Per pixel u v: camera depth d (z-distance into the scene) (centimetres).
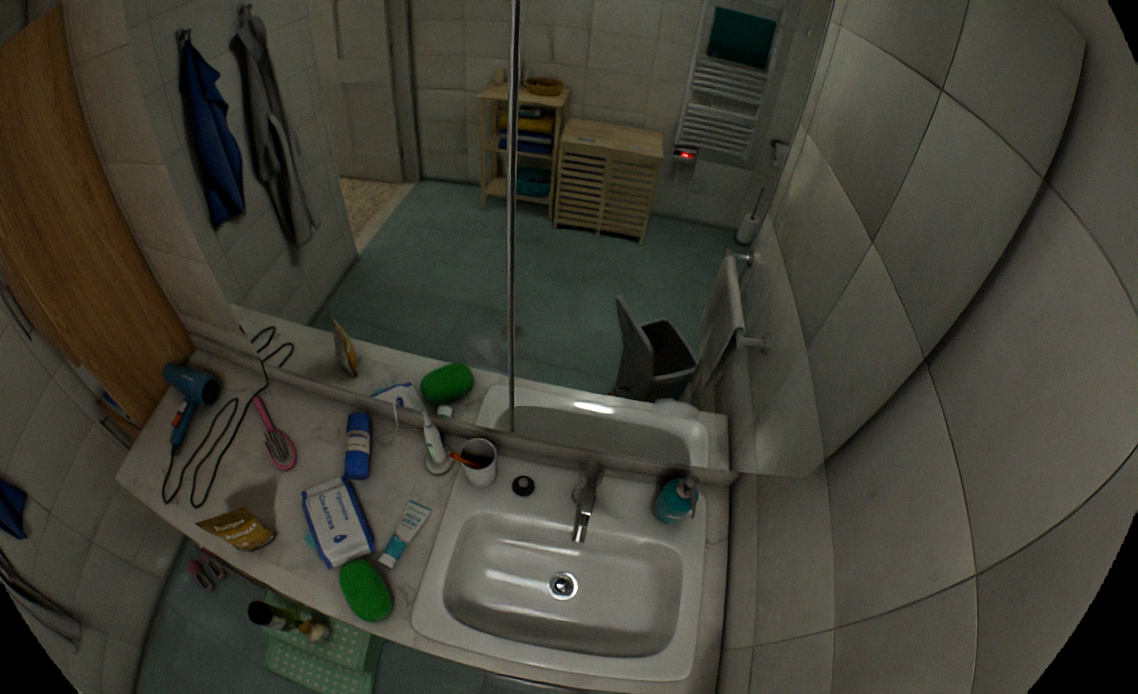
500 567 88.5
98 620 68.0
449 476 92.4
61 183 55.1
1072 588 8.4
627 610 82.2
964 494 27.8
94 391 92.0
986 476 25.5
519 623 79.1
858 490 46.5
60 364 78.9
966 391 31.8
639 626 79.0
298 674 98.0
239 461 87.0
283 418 97.4
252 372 105.7
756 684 48.9
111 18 41.3
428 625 67.8
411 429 99.4
